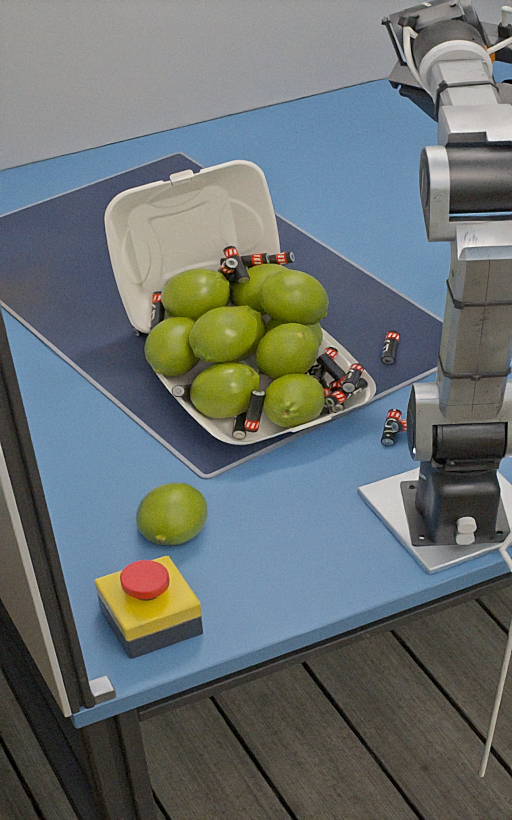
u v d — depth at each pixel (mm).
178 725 2013
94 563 1301
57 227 1717
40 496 953
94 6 1709
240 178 1446
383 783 1931
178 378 1484
